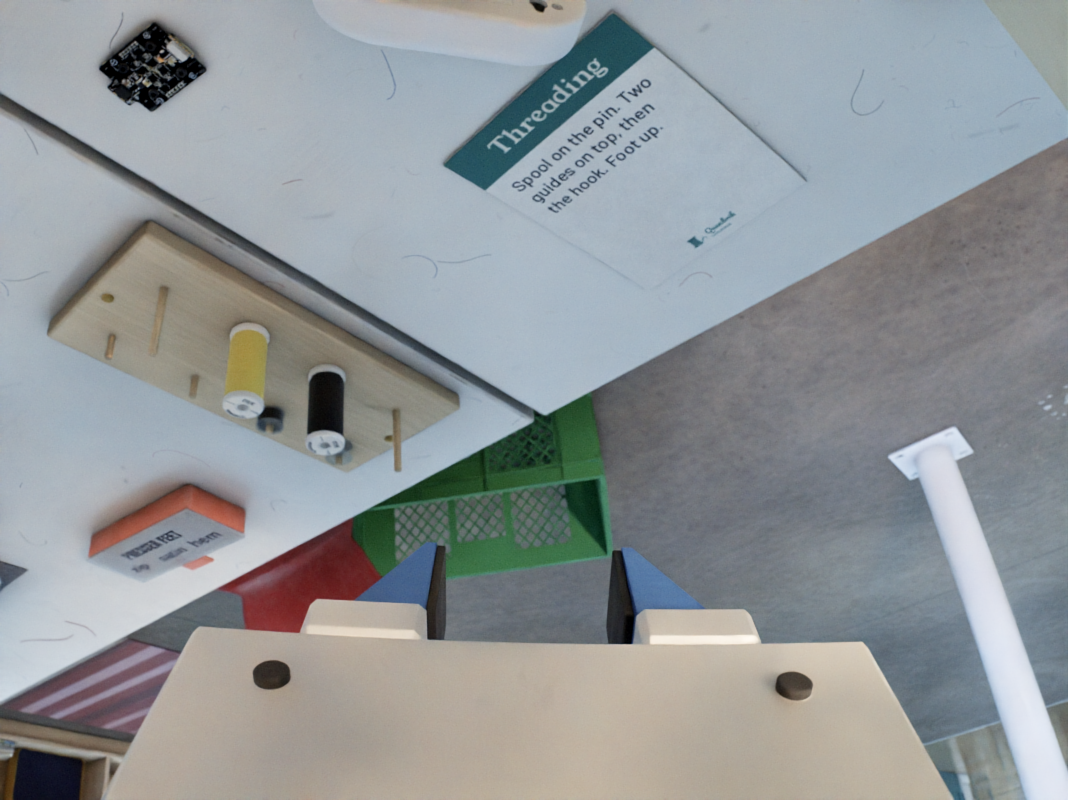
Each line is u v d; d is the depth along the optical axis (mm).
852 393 2108
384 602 169
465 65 427
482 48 349
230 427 662
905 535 2884
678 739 129
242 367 526
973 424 2307
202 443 676
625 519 2526
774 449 2290
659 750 127
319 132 451
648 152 484
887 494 2599
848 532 2797
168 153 448
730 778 121
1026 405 2256
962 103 472
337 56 414
